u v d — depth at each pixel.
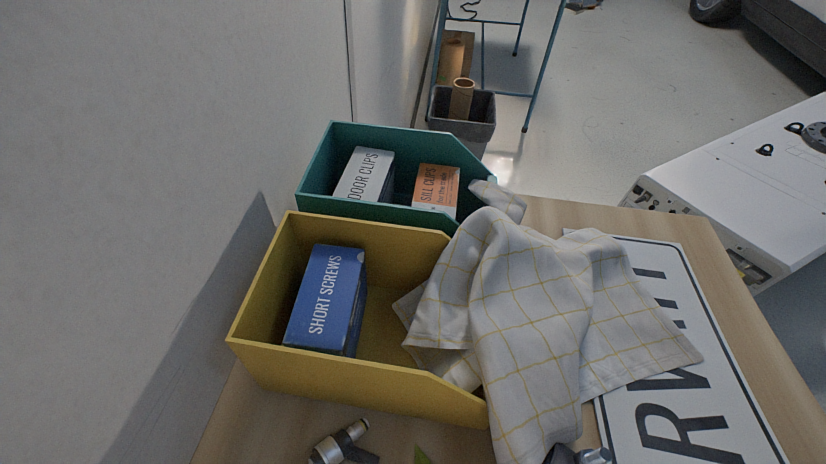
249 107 0.299
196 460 0.282
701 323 0.361
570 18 3.275
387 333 0.348
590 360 0.333
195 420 0.282
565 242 0.409
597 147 2.040
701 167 1.303
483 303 0.295
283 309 0.333
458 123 1.477
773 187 1.238
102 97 0.169
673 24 3.196
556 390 0.259
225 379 0.321
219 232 0.281
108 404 0.197
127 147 0.186
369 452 0.279
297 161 0.422
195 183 0.244
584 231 0.418
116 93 0.176
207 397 0.295
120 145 0.182
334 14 0.478
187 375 0.264
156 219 0.213
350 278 0.299
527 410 0.250
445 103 1.698
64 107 0.153
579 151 2.013
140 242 0.203
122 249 0.192
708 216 1.152
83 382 0.180
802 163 1.321
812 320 1.373
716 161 1.326
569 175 1.881
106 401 0.196
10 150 0.137
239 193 0.303
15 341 0.148
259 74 0.308
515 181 1.843
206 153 0.251
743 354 0.345
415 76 1.870
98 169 0.172
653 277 0.395
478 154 1.594
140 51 0.186
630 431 0.297
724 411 0.309
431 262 0.335
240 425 0.298
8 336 0.145
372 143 0.419
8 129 0.136
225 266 0.296
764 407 0.316
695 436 0.297
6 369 0.147
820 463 0.292
